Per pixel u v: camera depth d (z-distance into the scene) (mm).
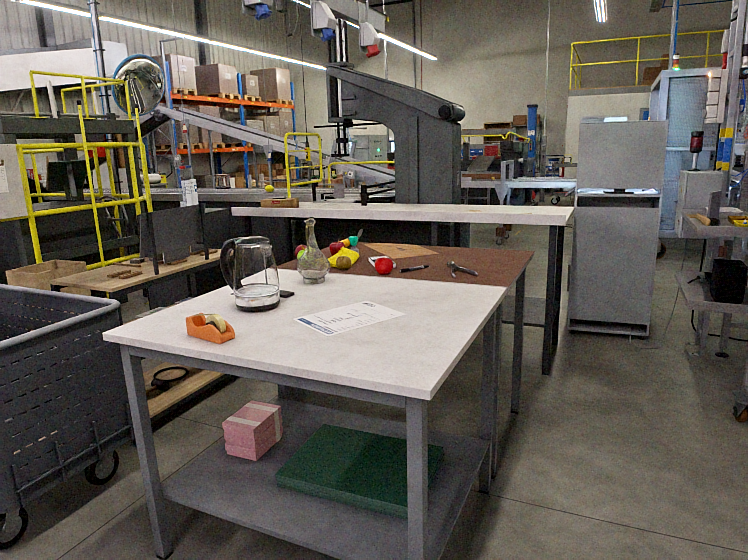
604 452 2317
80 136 12034
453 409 2757
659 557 1707
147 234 2501
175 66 12644
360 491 1656
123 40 12906
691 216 2857
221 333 1466
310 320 1619
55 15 11214
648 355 3340
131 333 1554
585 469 2202
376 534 1534
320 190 5364
